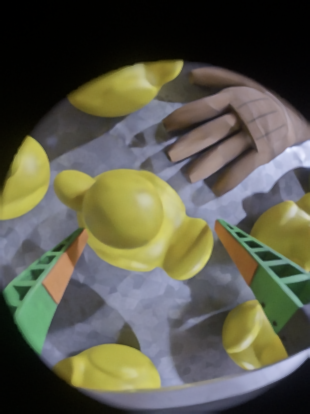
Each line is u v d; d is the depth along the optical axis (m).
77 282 0.149
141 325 0.164
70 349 0.149
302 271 0.060
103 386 0.107
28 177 0.099
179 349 0.175
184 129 0.153
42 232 0.139
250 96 0.145
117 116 0.134
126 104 0.119
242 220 0.182
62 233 0.143
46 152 0.135
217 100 0.139
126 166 0.152
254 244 0.083
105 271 0.154
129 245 0.080
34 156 0.101
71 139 0.139
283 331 0.051
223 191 0.161
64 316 0.147
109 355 0.125
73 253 0.084
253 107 0.145
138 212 0.071
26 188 0.101
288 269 0.066
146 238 0.081
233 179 0.157
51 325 0.144
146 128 0.154
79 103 0.111
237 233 0.094
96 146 0.145
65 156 0.139
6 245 0.131
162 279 0.166
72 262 0.082
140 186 0.074
